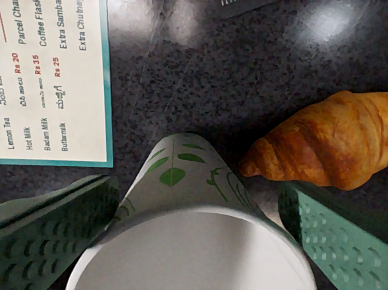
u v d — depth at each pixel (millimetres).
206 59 159
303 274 78
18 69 155
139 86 163
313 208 67
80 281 77
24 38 150
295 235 79
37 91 160
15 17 146
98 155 176
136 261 123
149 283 120
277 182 192
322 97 172
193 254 140
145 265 125
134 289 112
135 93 164
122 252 116
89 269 84
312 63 164
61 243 58
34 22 147
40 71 156
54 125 167
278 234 70
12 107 162
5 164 175
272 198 196
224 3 148
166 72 161
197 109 170
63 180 181
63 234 59
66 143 172
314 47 161
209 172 98
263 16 153
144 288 116
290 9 153
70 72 157
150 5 148
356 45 162
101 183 81
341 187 158
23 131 167
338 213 57
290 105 172
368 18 158
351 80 169
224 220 149
